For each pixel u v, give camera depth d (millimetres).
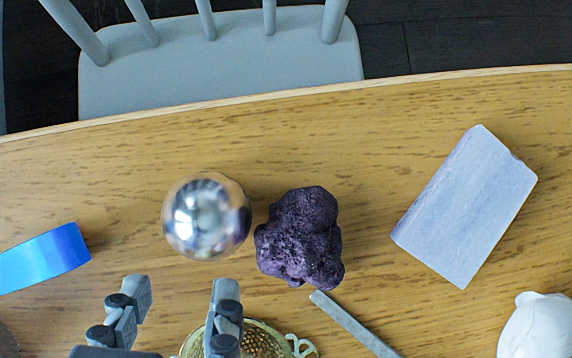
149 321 375
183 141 369
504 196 341
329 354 375
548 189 369
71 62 1102
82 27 557
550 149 368
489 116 367
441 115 367
